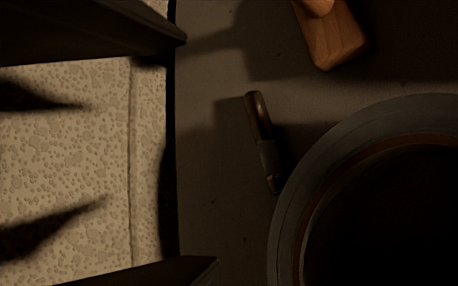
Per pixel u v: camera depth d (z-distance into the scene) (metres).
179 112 0.237
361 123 0.088
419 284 0.101
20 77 0.175
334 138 0.094
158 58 0.269
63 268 0.175
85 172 0.203
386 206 0.118
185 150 0.226
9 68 0.169
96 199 0.205
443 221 0.098
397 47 0.119
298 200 0.102
